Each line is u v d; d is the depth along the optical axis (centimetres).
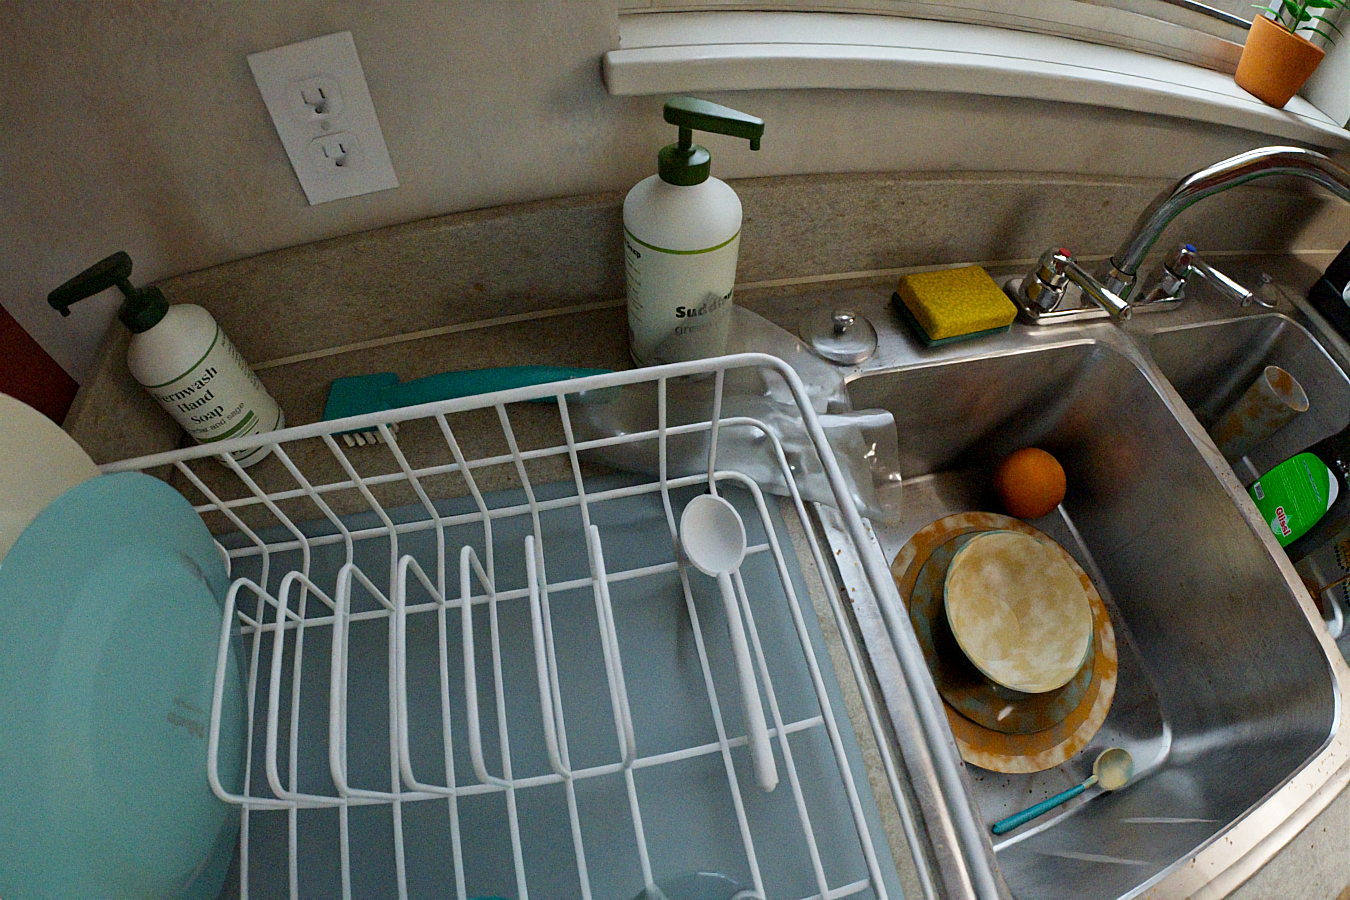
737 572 31.9
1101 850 29.6
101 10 21.8
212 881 18.0
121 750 13.3
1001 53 37.2
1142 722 43.1
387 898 23.2
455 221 39.3
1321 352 48.9
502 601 33.0
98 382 30.8
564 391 26.7
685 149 31.0
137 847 12.8
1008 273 52.6
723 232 33.0
